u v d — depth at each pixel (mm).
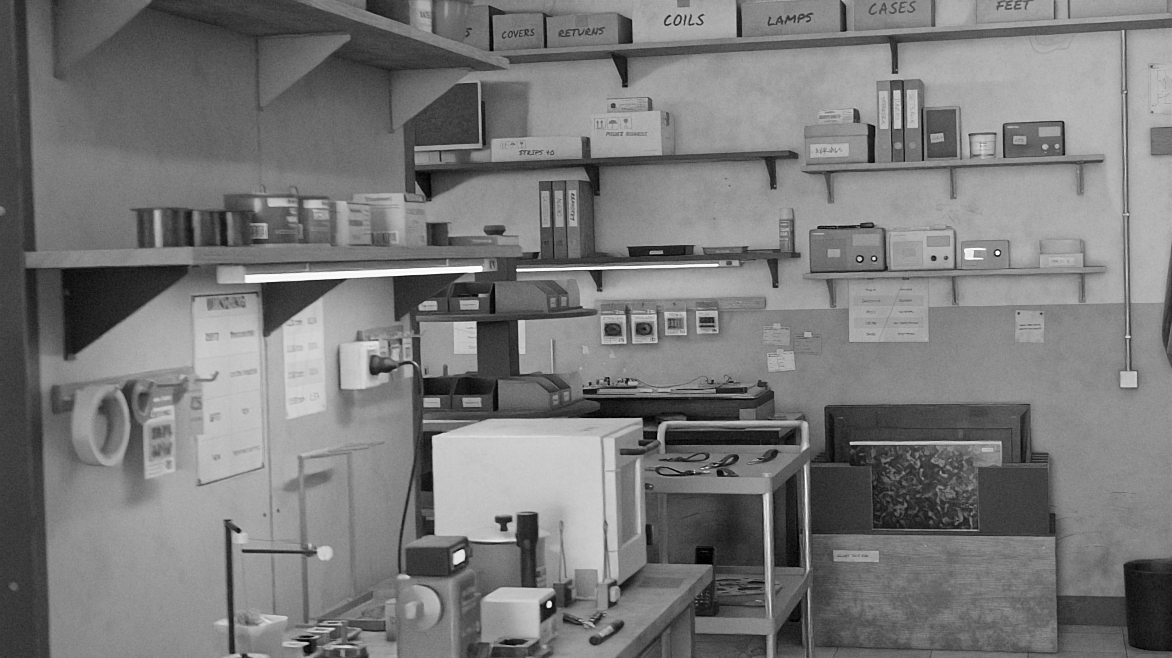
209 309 2725
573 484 3167
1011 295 7030
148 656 2530
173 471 2550
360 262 2731
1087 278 6961
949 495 6644
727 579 5297
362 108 3348
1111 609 6990
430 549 2403
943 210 7077
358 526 3294
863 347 7172
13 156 2231
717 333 7308
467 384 5135
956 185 7062
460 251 3170
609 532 3159
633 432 3292
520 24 7169
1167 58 6860
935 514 6655
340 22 2755
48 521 2286
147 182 2549
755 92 7232
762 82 7224
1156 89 6873
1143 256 6909
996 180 7025
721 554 7341
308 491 3077
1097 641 6728
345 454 2986
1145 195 6898
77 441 2277
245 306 2846
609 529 3159
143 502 2523
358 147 3326
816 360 7218
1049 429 7017
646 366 7383
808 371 7228
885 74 7109
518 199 7481
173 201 2623
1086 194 6949
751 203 7254
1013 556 6571
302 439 3056
